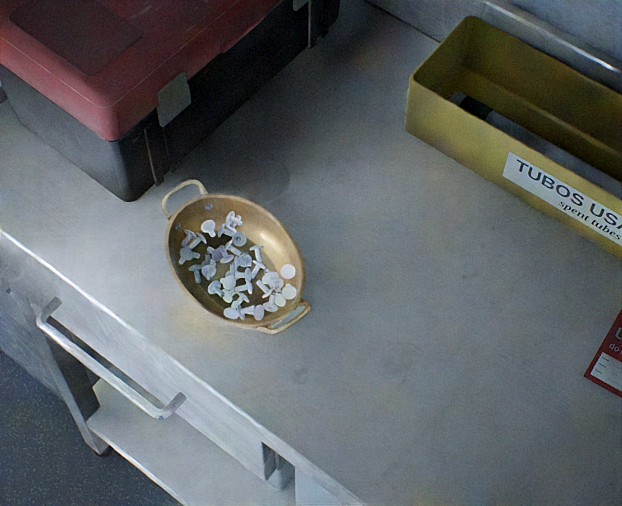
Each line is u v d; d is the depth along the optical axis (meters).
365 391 1.032
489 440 1.004
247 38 1.138
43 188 1.165
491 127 1.099
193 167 1.182
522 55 1.177
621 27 1.113
